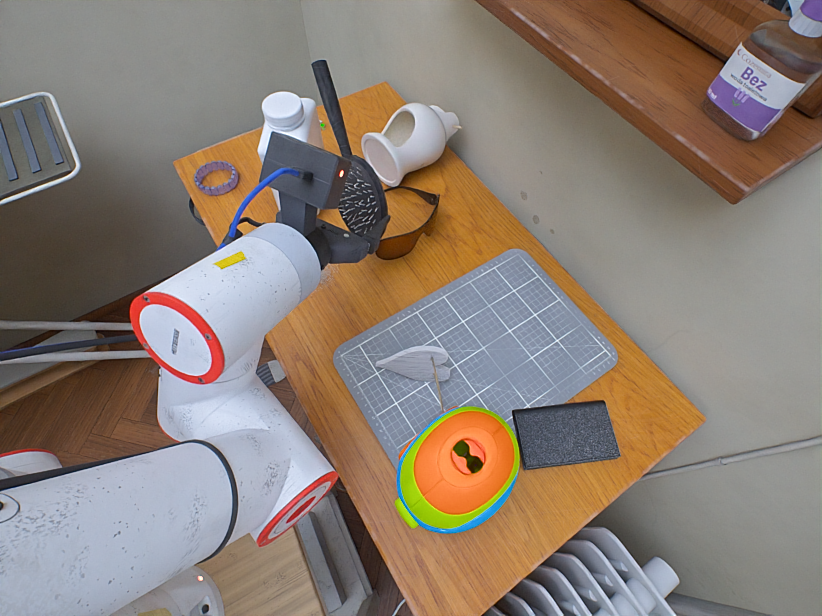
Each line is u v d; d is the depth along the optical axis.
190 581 0.497
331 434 0.559
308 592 0.525
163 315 0.296
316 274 0.400
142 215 1.387
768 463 0.565
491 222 0.736
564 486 0.539
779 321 0.463
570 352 0.623
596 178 0.583
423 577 0.488
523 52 0.587
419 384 0.593
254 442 0.325
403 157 0.700
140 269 1.550
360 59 1.018
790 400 0.496
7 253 1.236
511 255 0.702
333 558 1.131
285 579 0.530
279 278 0.352
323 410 0.573
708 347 0.558
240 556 0.540
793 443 0.512
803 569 0.601
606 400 0.593
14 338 1.472
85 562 0.195
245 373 0.362
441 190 0.767
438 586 0.484
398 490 0.448
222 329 0.297
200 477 0.266
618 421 0.580
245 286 0.323
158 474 0.248
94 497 0.214
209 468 0.276
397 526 0.511
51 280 1.382
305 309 0.644
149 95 1.128
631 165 0.527
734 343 0.523
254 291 0.327
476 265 0.693
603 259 0.645
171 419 0.379
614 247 0.615
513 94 0.641
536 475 0.544
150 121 1.180
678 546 0.849
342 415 0.571
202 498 0.259
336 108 0.518
